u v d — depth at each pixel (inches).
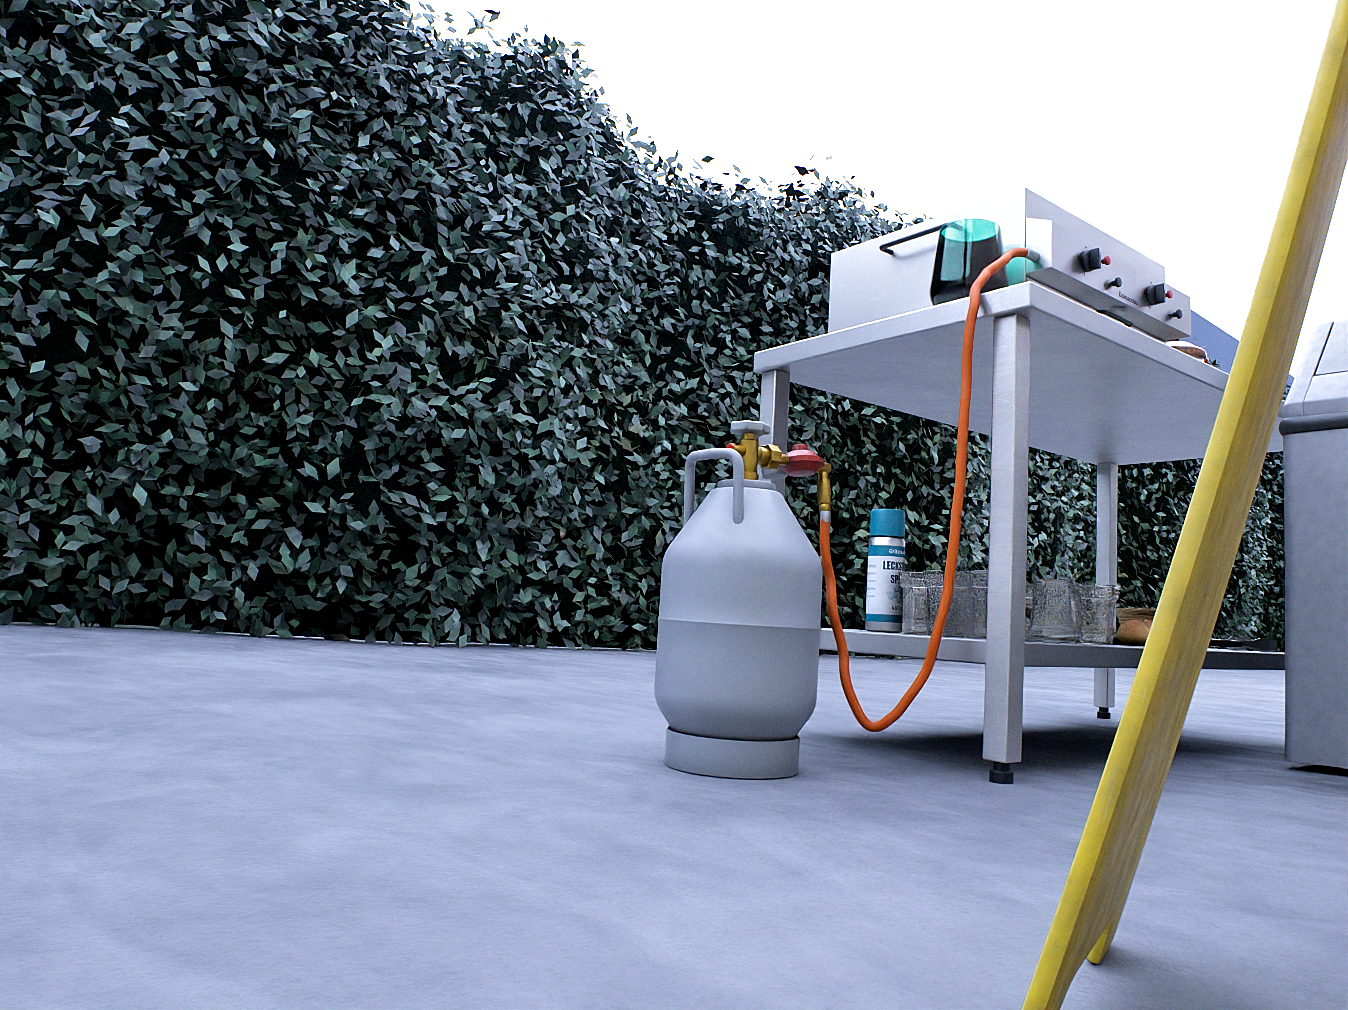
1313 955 25.20
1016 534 53.84
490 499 169.32
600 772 48.80
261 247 151.51
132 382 142.58
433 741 55.42
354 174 159.44
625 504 191.33
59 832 29.87
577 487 187.11
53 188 134.67
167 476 150.05
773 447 55.65
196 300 147.10
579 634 187.85
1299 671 64.05
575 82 196.69
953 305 58.17
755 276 218.36
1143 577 317.30
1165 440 87.16
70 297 137.81
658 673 52.27
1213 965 24.22
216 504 156.02
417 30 174.60
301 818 34.52
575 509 182.10
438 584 163.66
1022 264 62.31
